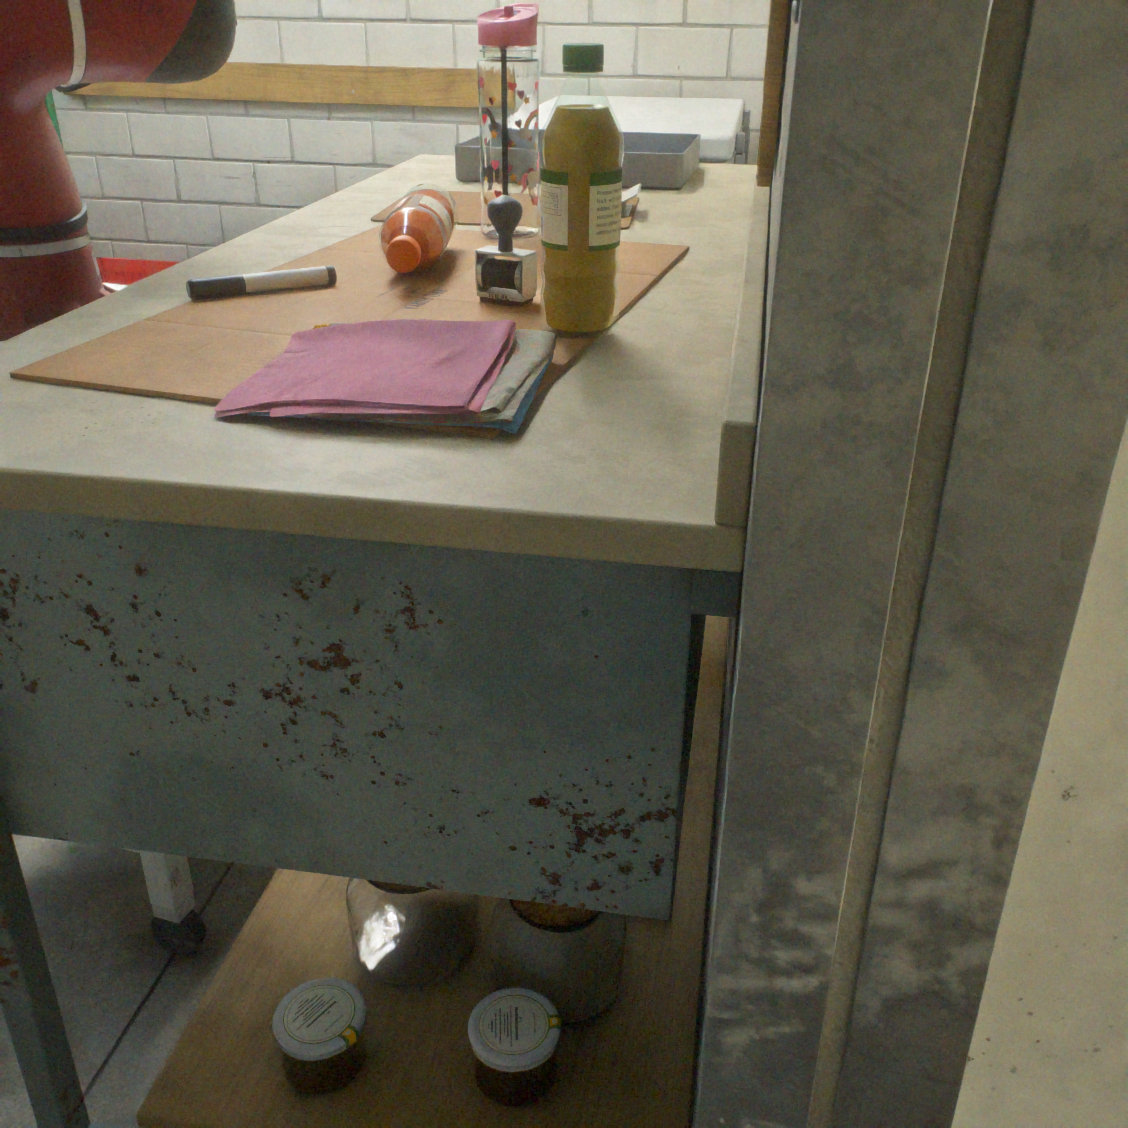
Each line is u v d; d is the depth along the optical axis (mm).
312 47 3703
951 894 420
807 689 390
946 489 349
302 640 736
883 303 326
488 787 765
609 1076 1042
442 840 795
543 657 708
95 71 1119
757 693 395
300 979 1140
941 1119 474
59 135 3969
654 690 705
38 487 656
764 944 447
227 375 800
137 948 1490
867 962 442
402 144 3793
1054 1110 739
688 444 698
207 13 1143
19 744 824
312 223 1341
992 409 335
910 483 353
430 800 779
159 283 1063
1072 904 662
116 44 1104
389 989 1129
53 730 811
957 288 324
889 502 354
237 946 1179
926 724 388
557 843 777
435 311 964
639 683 705
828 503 357
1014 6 290
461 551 684
